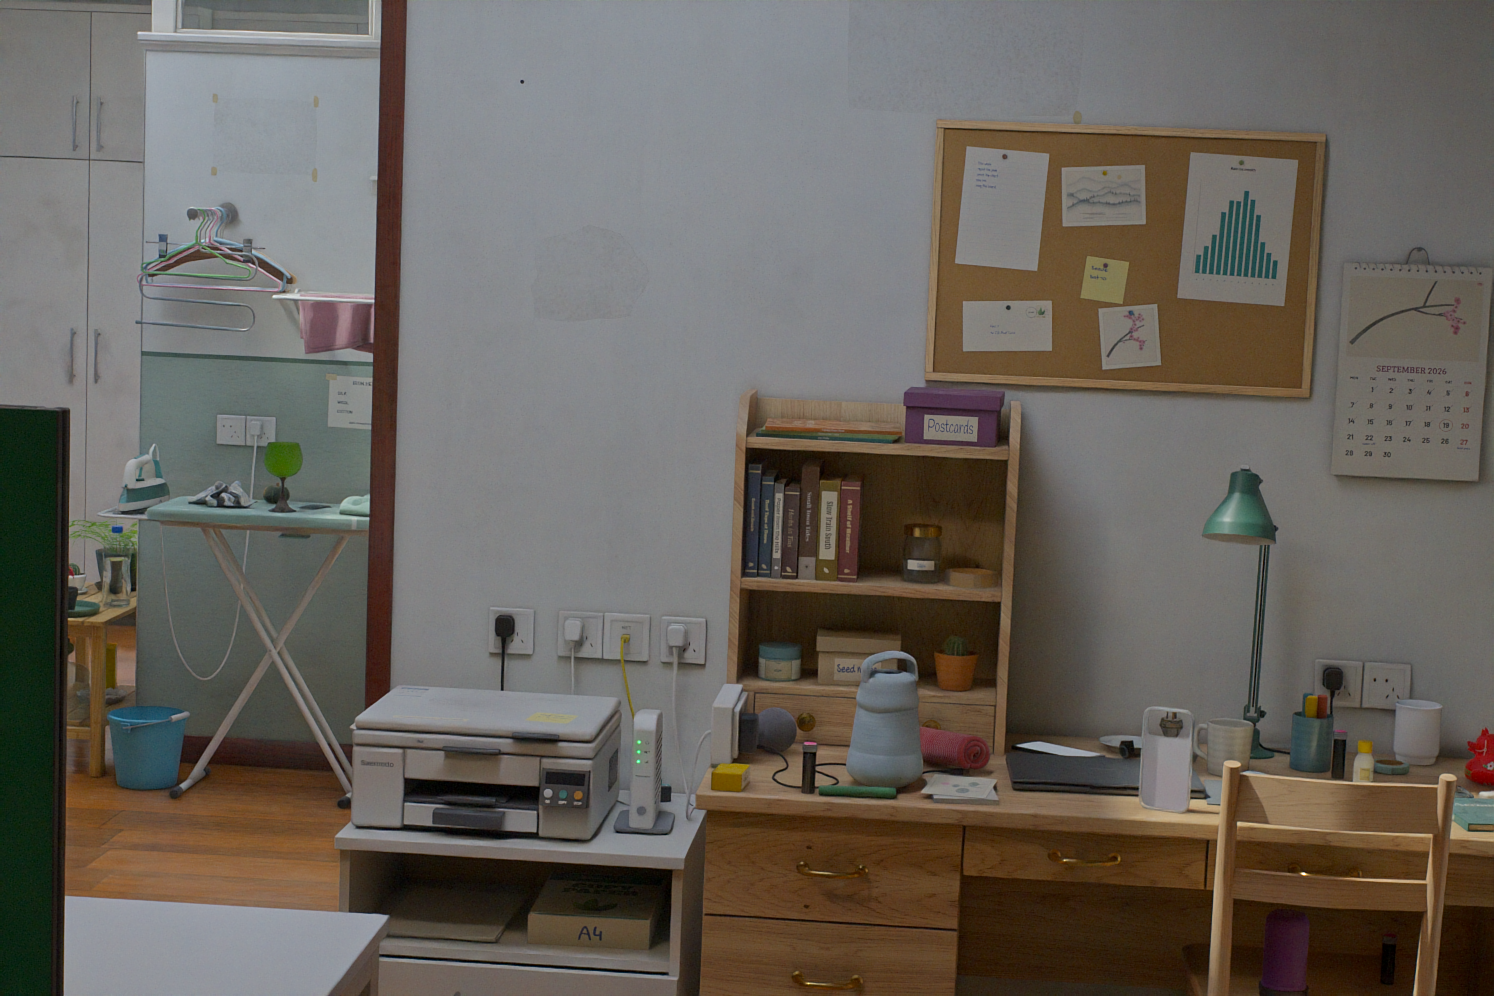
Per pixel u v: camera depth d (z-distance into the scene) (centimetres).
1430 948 423.6
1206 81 479.1
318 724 781.9
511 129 491.3
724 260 490.3
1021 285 485.4
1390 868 429.6
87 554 1008.1
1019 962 494.3
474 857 504.8
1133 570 489.6
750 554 475.7
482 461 498.4
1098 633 491.4
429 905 483.7
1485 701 486.4
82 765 776.6
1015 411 471.2
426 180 493.7
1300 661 488.6
